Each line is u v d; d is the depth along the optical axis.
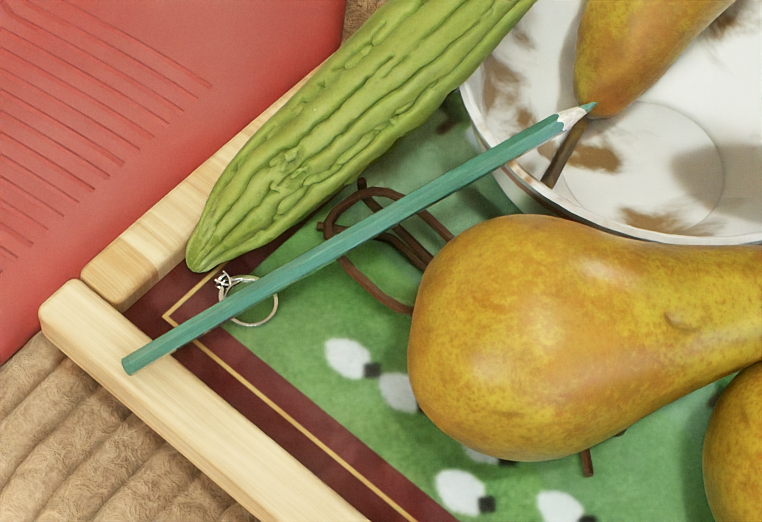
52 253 0.598
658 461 0.547
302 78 0.634
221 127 0.621
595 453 0.547
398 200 0.516
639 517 0.538
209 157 0.621
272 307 0.566
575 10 0.587
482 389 0.472
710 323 0.481
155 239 0.564
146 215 0.568
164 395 0.540
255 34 0.627
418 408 0.552
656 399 0.487
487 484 0.541
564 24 0.587
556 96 0.590
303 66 0.633
